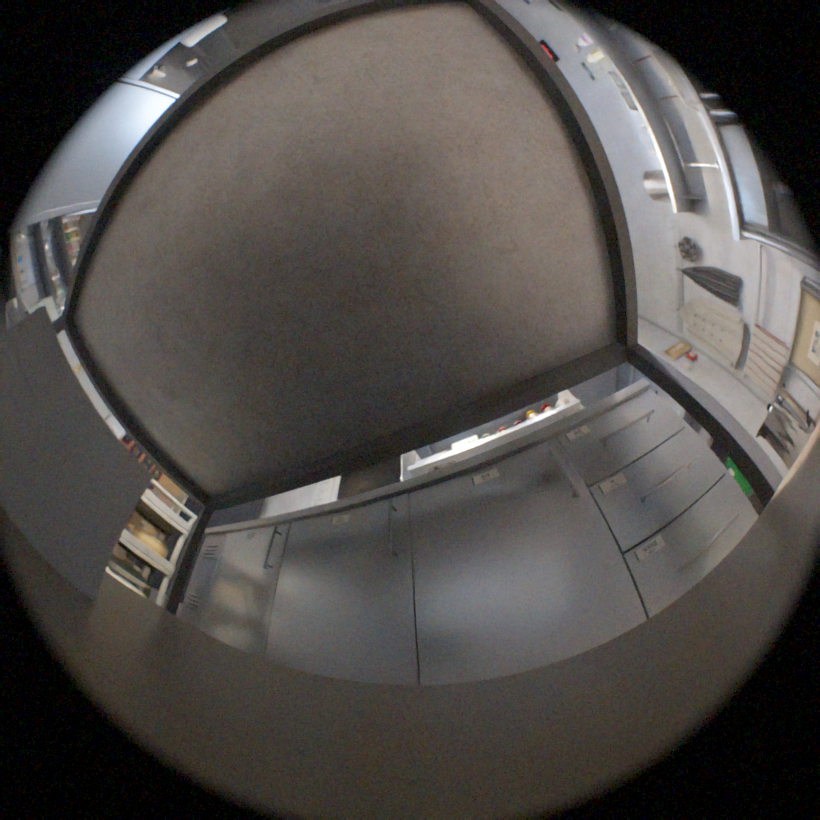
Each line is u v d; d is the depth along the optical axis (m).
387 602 0.547
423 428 0.644
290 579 0.710
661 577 0.270
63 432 0.077
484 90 0.207
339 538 0.789
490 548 0.562
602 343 0.551
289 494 2.294
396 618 0.501
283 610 0.607
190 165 0.232
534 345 0.556
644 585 0.286
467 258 0.443
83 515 0.078
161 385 0.552
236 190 0.310
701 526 0.270
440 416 0.651
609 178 0.267
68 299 0.239
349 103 0.229
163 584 0.637
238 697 0.055
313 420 0.654
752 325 0.491
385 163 0.324
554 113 0.217
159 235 0.312
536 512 0.576
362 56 0.141
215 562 0.910
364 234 0.408
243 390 0.588
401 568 0.619
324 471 0.703
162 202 0.263
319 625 0.537
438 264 0.450
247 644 0.504
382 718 0.075
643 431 0.551
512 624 0.386
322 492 2.108
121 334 0.428
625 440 0.572
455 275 0.463
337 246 0.418
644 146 0.557
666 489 0.400
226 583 0.774
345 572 0.670
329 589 0.635
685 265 0.961
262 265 0.419
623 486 0.487
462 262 0.448
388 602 0.546
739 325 0.603
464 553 0.583
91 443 0.112
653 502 0.404
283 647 0.486
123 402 0.569
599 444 0.616
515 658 0.317
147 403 0.583
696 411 0.298
